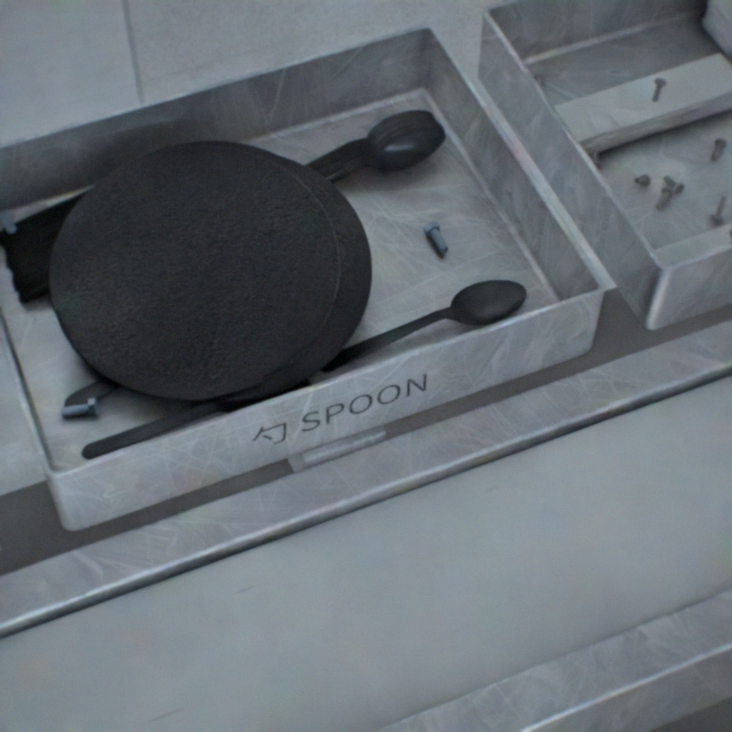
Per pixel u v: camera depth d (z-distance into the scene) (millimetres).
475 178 1087
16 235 1037
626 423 986
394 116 1073
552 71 1156
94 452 941
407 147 1065
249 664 882
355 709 865
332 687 873
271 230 1000
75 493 878
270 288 979
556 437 982
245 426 894
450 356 926
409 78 1126
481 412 977
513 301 1011
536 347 959
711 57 1135
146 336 964
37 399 969
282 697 869
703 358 1003
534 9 1121
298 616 901
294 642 891
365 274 987
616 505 948
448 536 934
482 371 956
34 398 969
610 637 880
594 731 900
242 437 903
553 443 976
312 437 935
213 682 875
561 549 929
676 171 1091
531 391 987
